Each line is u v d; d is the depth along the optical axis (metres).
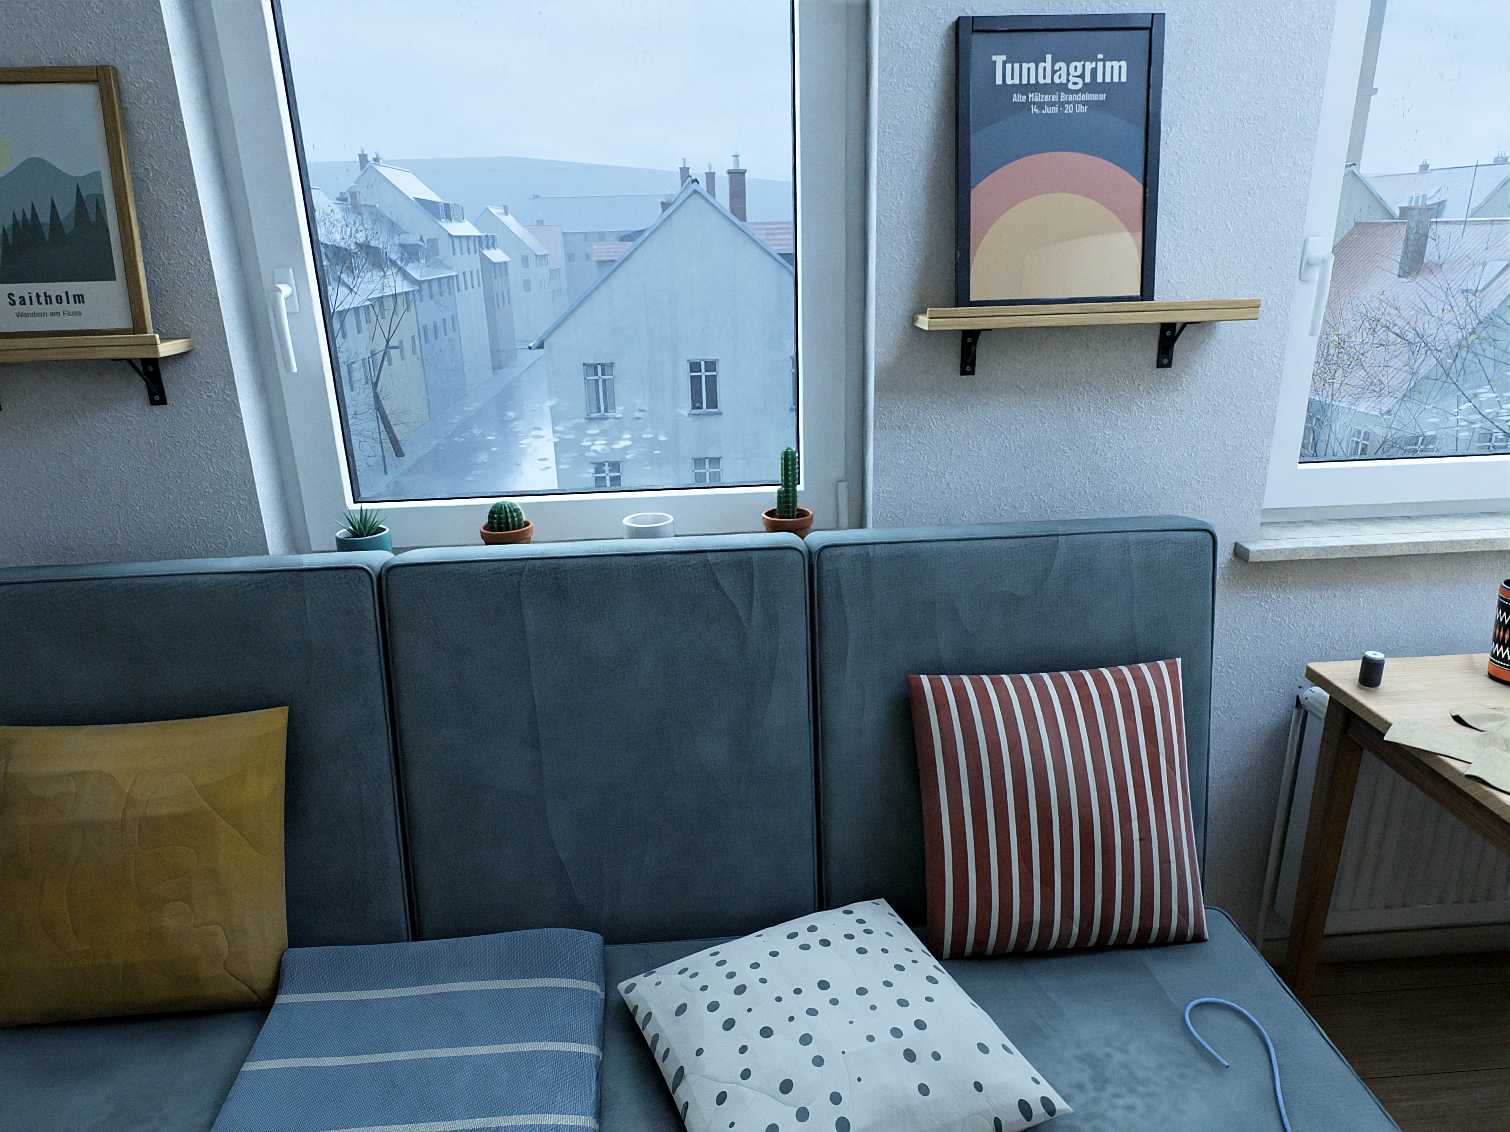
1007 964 1.395
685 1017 1.191
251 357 1.541
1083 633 1.477
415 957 1.355
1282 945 1.950
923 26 1.387
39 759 1.332
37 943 1.283
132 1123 1.184
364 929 1.485
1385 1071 1.716
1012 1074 1.121
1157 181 1.430
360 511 1.584
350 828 1.458
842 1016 1.148
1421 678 1.521
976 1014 1.185
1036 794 1.358
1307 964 1.703
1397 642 1.759
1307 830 1.652
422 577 1.412
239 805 1.335
